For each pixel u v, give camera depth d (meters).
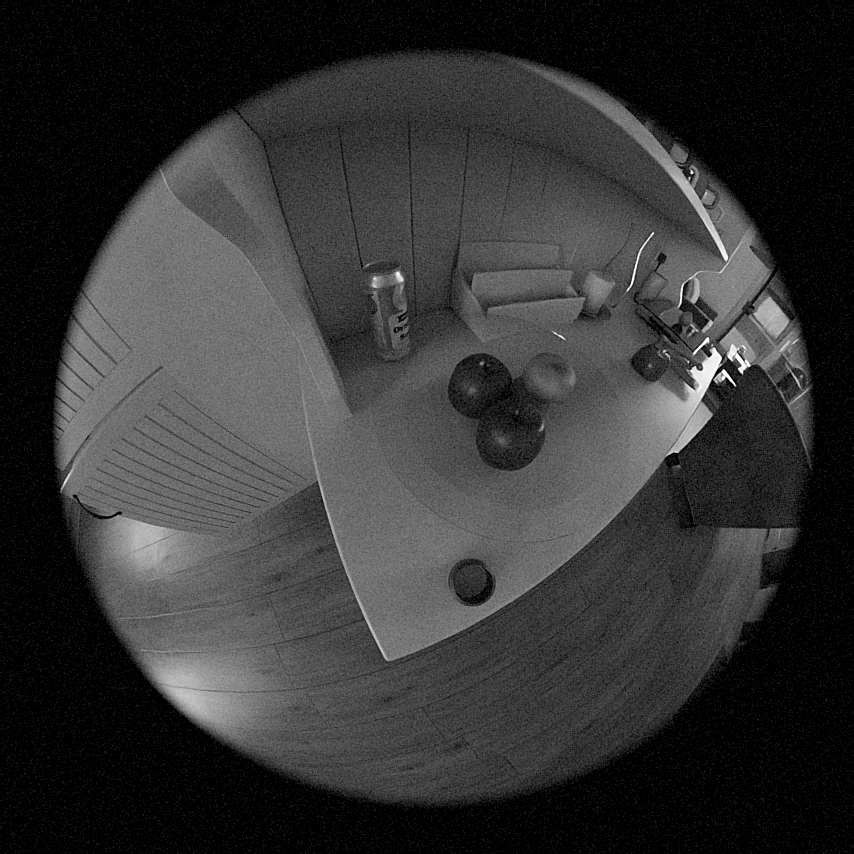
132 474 0.259
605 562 0.816
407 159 0.168
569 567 0.821
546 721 0.439
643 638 0.582
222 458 0.454
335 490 0.240
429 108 0.086
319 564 0.820
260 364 0.336
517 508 0.234
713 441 0.700
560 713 0.453
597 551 0.847
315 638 0.653
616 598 0.720
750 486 0.428
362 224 0.226
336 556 0.844
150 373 0.213
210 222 0.052
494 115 0.091
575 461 0.262
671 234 0.400
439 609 0.182
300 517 0.917
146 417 0.241
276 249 0.113
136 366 0.185
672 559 0.768
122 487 0.244
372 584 0.192
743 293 1.052
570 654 0.614
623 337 0.418
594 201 0.279
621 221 0.336
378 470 0.254
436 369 0.334
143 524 0.744
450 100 0.068
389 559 0.206
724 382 1.317
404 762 0.339
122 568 0.531
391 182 0.190
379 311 0.252
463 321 0.400
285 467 0.661
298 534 0.877
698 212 0.107
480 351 0.357
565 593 0.763
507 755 0.348
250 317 0.262
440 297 0.389
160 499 0.360
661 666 0.458
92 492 0.163
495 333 0.360
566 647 0.634
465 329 0.387
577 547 0.209
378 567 0.201
